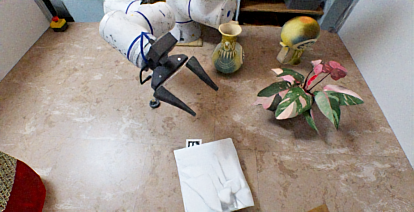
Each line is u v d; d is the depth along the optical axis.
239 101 0.832
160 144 0.721
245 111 0.803
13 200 0.503
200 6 0.809
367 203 0.593
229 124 0.768
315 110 0.803
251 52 1.017
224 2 0.780
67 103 0.834
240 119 0.781
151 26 0.547
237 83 0.891
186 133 0.746
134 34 0.487
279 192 0.619
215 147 0.673
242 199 0.573
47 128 0.761
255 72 0.932
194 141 0.727
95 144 0.721
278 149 0.705
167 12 0.588
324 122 0.769
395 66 0.743
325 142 0.719
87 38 1.108
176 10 0.910
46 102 0.838
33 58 1.014
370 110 0.801
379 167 0.659
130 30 0.488
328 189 0.621
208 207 0.558
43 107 0.822
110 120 0.782
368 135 0.733
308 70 0.940
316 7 1.684
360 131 0.744
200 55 1.005
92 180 0.644
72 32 1.148
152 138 0.735
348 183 0.631
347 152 0.694
